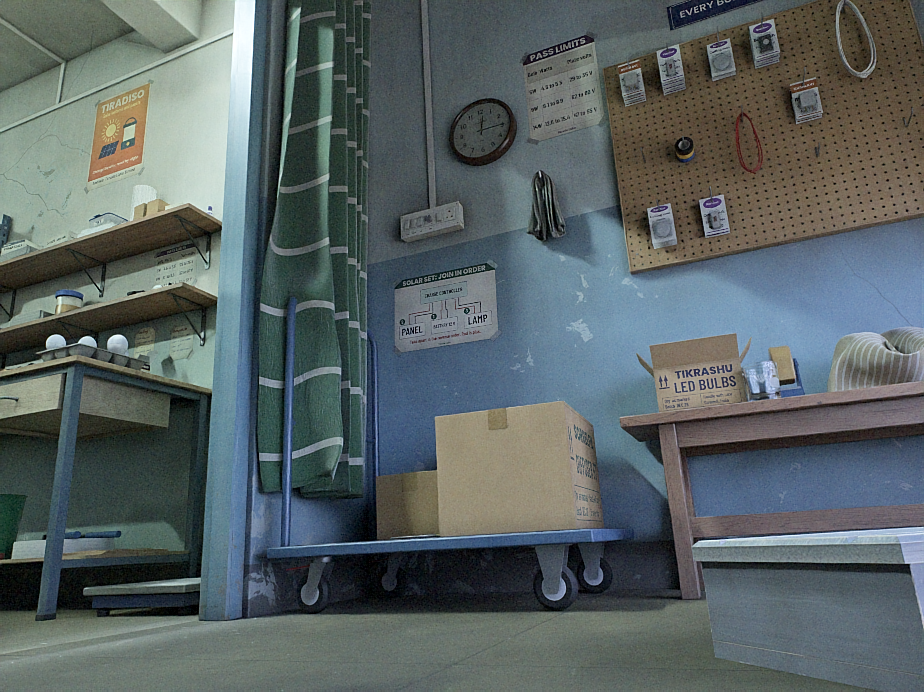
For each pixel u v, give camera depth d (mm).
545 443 1539
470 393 2172
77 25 3417
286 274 1934
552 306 2131
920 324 1705
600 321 2053
